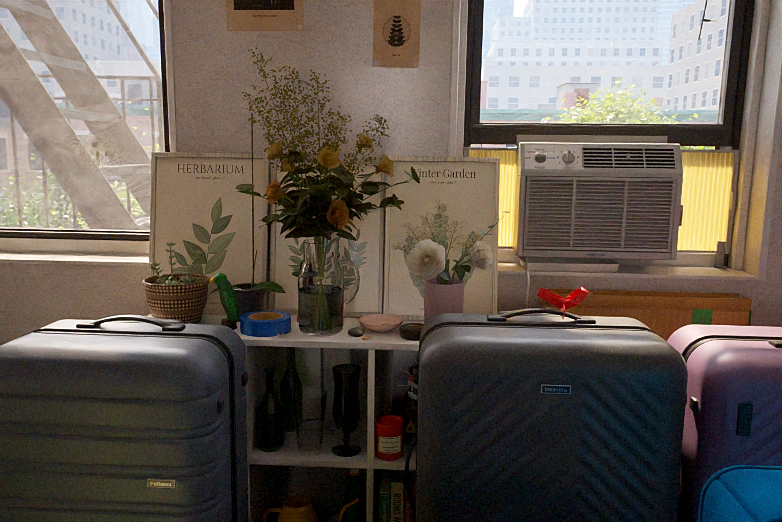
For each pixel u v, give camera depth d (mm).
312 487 2016
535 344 1328
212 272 1887
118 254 2079
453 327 1419
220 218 1887
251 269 1882
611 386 1306
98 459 1333
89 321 1499
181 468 1324
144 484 1333
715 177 1949
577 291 1485
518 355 1315
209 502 1354
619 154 1845
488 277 1839
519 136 1970
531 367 1309
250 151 1891
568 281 1898
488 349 1322
